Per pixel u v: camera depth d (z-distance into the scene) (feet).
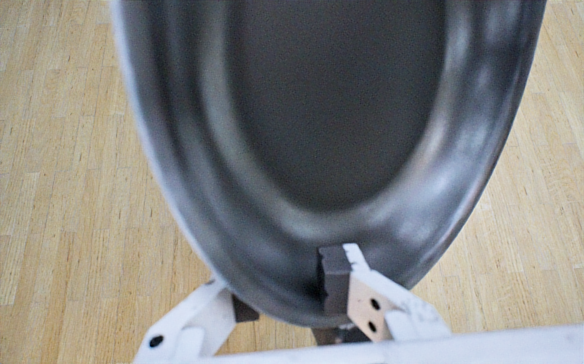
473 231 1.282
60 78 1.497
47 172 1.351
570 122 1.438
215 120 0.272
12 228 1.276
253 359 0.174
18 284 1.210
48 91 1.474
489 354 0.171
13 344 1.146
